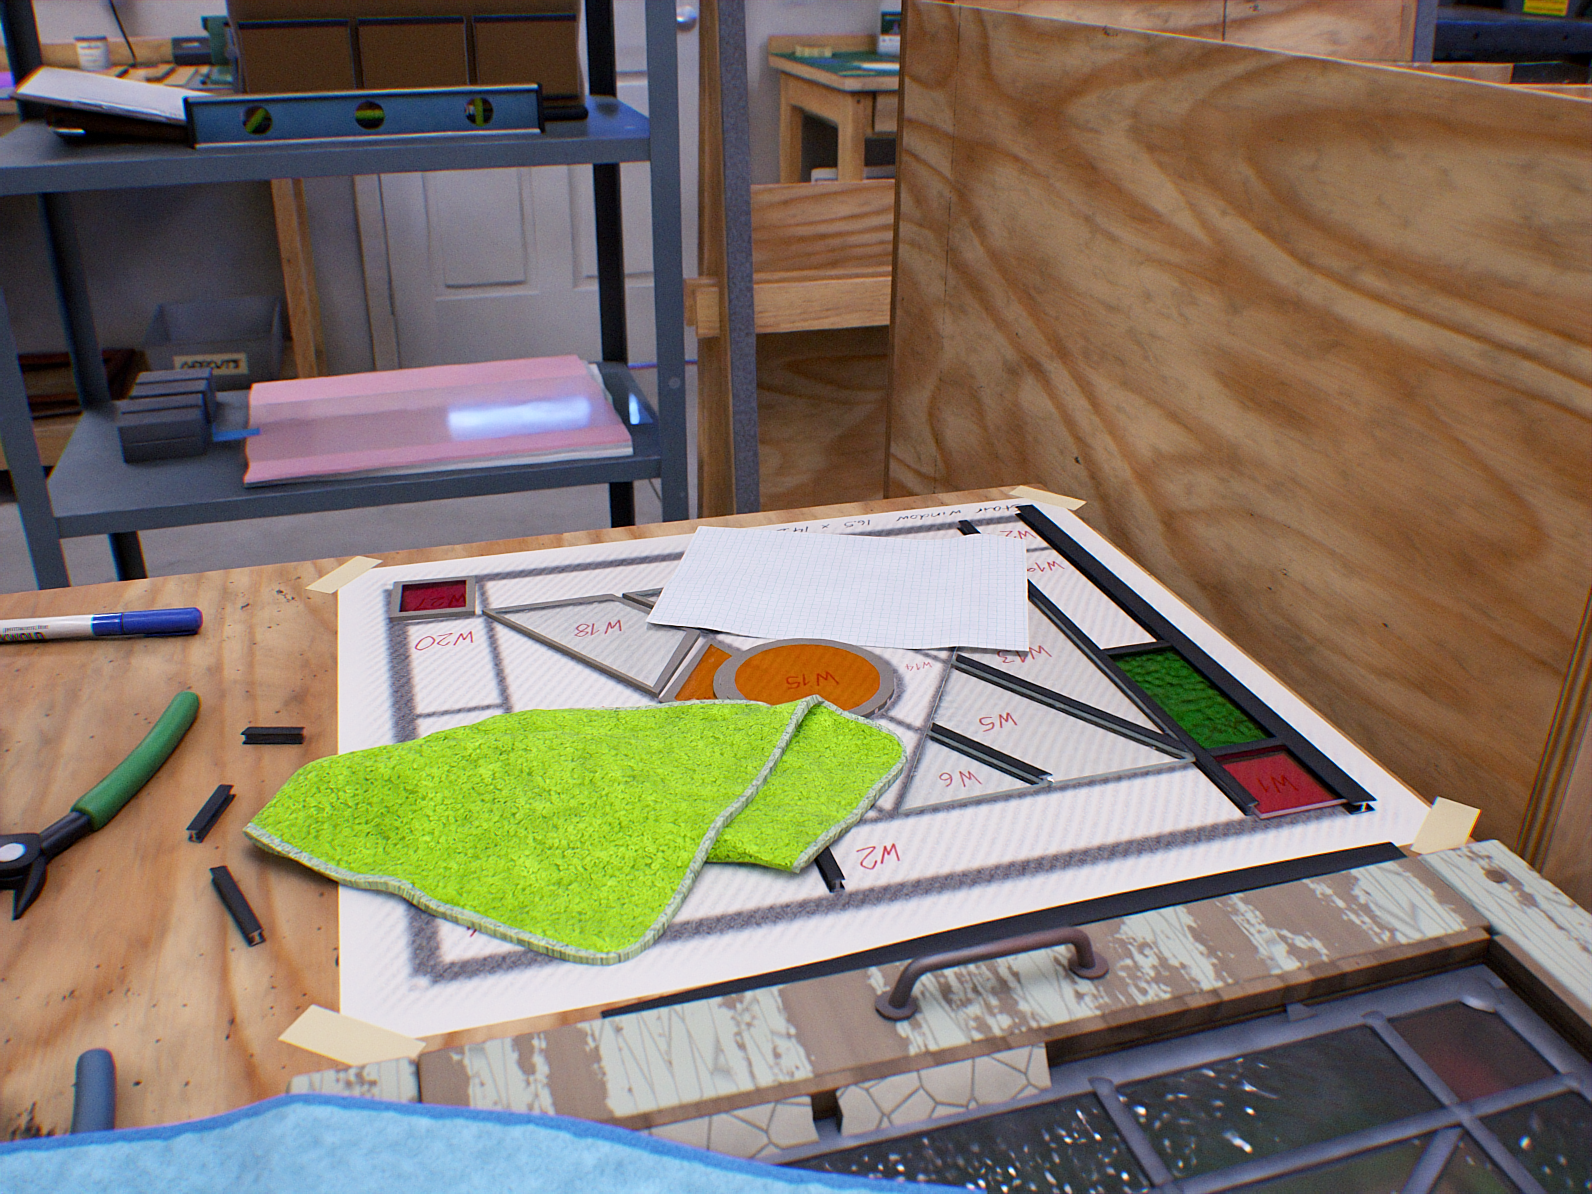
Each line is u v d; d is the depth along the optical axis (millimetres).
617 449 1793
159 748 633
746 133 1716
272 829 569
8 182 1437
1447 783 652
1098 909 543
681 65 3695
